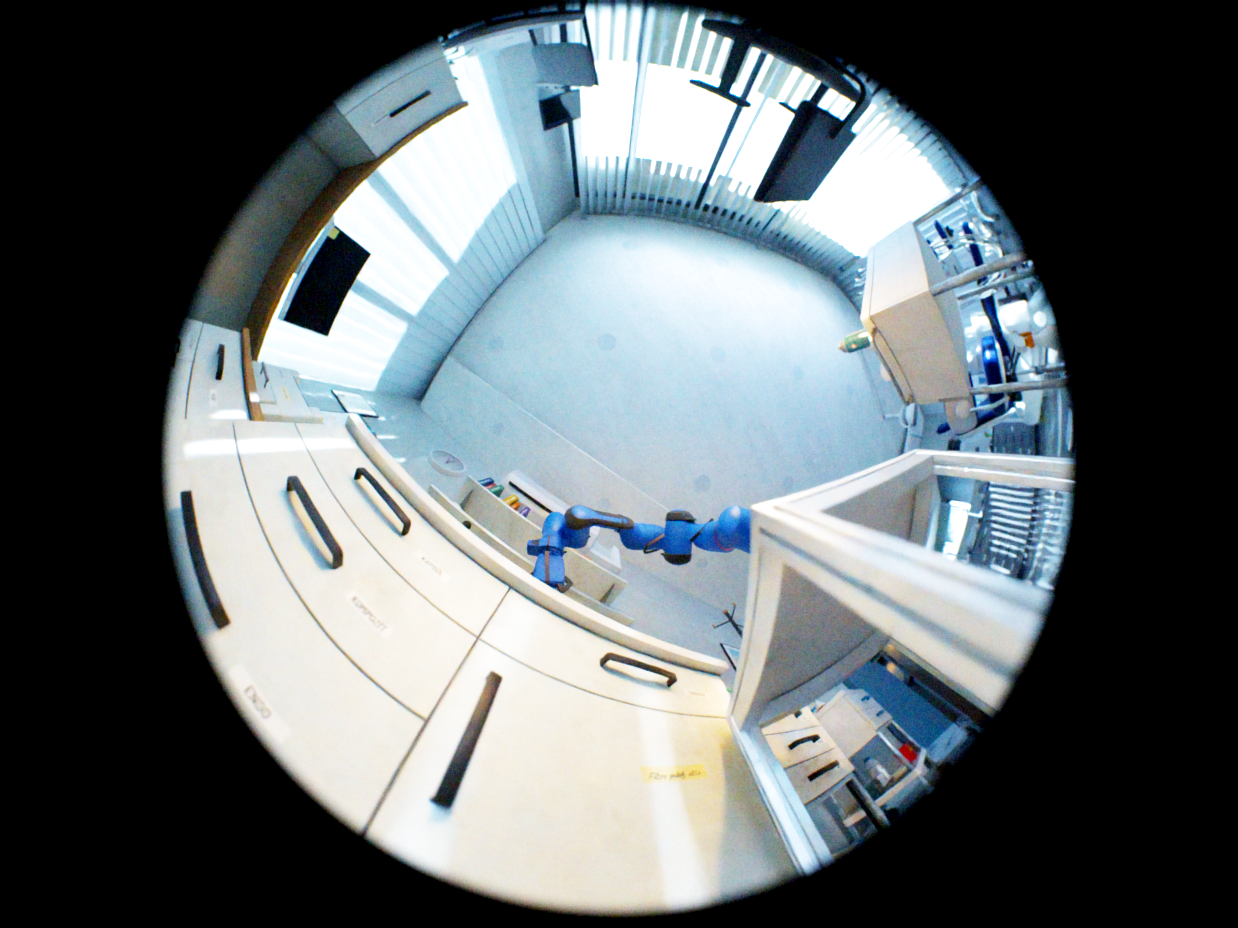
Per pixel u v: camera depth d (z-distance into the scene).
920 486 0.216
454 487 1.298
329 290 0.439
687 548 0.791
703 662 0.407
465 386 1.919
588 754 0.142
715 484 2.314
